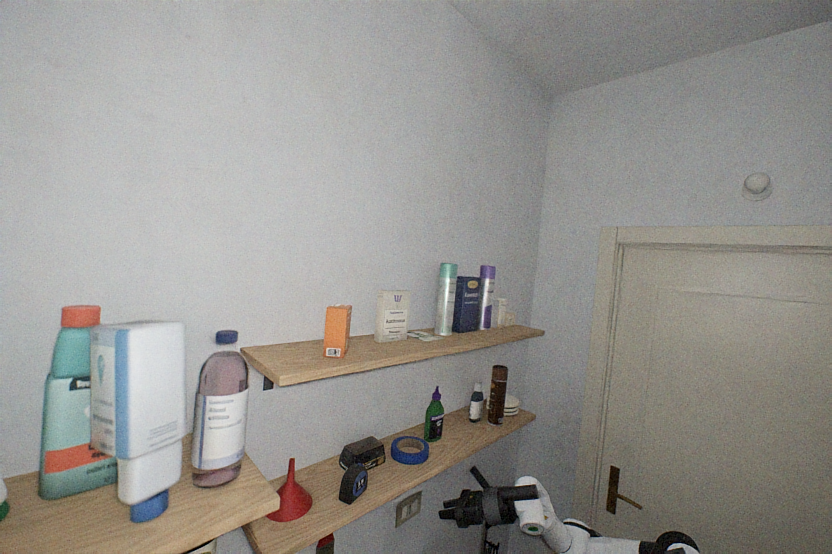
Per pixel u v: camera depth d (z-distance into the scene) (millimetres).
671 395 1371
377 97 982
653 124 1411
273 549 645
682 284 1365
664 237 1356
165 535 458
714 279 1297
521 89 1524
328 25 859
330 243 912
